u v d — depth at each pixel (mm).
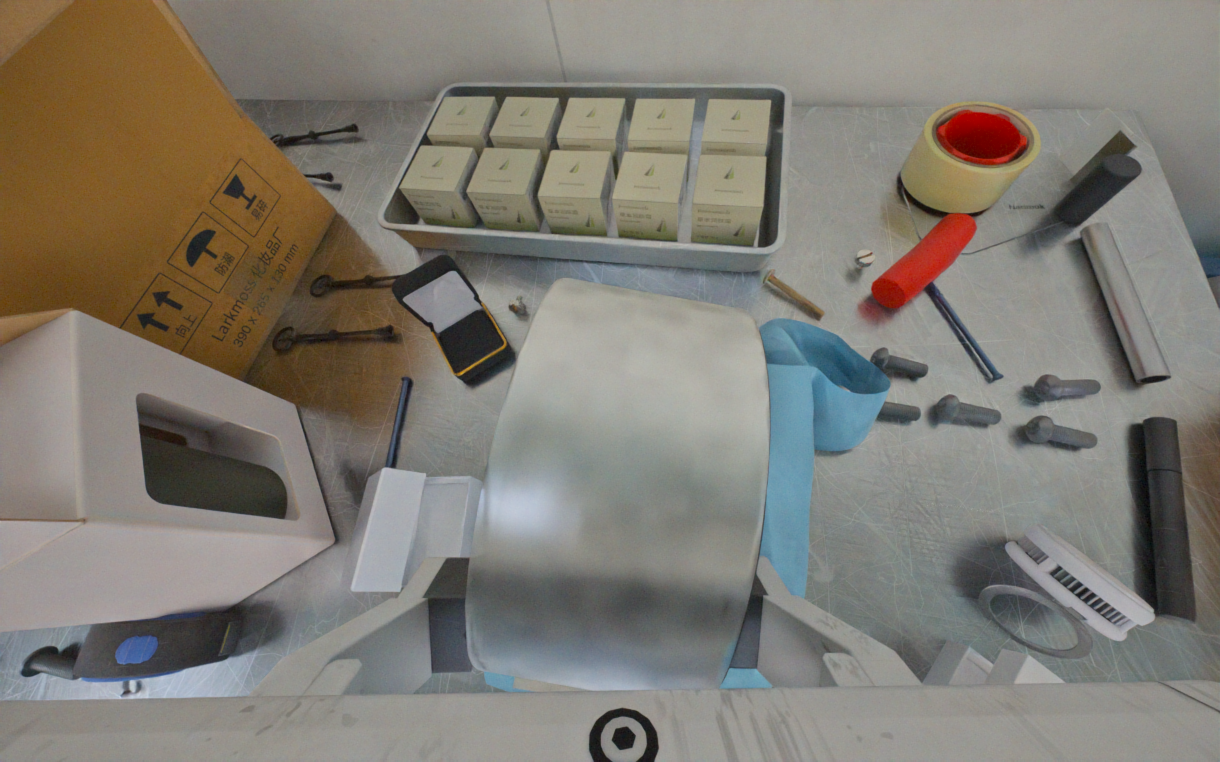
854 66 491
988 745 53
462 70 578
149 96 333
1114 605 241
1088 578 246
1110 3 406
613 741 52
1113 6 408
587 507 76
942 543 316
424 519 354
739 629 77
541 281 452
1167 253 388
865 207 445
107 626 292
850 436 328
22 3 371
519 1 492
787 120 444
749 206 391
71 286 310
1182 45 424
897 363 360
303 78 632
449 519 352
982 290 393
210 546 276
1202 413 332
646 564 76
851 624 302
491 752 50
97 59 297
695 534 76
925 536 319
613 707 57
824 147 484
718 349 91
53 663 339
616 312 97
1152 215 405
